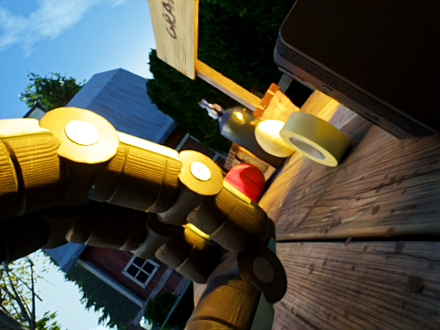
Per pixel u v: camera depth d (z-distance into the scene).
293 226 0.264
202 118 8.710
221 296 0.104
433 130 0.128
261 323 0.102
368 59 0.129
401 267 0.108
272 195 0.479
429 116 0.128
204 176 0.111
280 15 4.214
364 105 0.145
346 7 0.130
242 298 0.103
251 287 0.108
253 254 0.119
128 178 0.097
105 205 0.117
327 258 0.165
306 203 0.269
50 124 0.089
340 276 0.142
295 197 0.323
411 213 0.121
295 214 0.281
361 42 0.130
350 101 0.149
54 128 0.089
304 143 0.272
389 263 0.115
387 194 0.147
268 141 0.527
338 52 0.130
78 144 0.089
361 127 0.253
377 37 0.129
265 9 4.179
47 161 0.082
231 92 1.190
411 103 0.128
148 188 0.100
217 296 0.104
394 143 0.175
